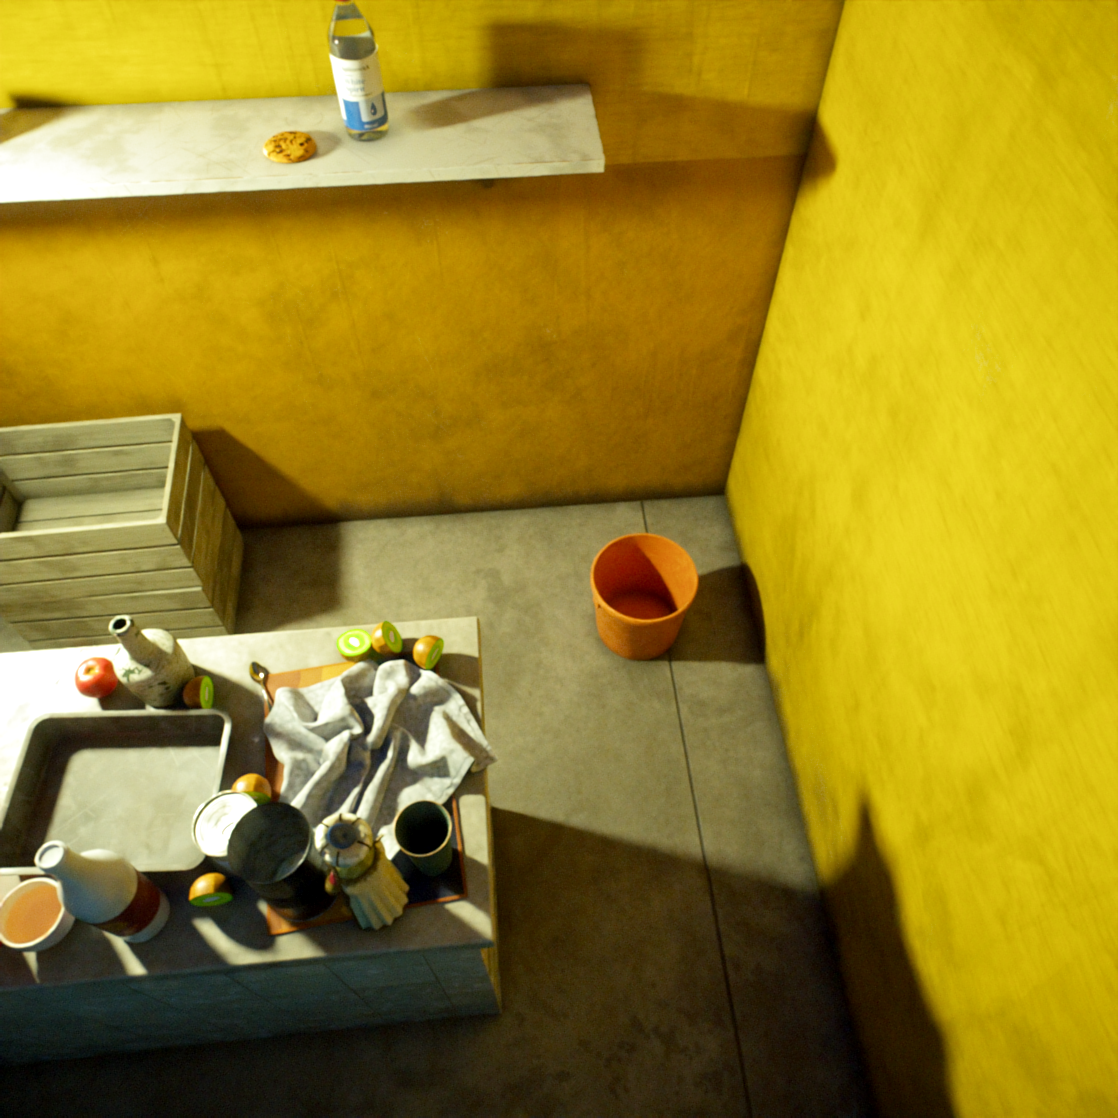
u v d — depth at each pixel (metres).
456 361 2.236
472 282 2.044
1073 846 1.119
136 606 2.309
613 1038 1.971
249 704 1.459
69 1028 1.664
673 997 2.015
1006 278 1.169
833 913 2.042
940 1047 1.542
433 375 2.267
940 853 1.484
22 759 1.357
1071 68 1.014
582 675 2.443
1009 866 1.272
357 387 2.279
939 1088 1.559
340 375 2.240
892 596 1.594
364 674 1.453
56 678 1.484
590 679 2.437
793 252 1.974
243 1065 1.945
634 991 2.021
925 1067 1.610
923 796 1.531
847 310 1.699
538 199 1.884
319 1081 1.928
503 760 2.313
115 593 2.261
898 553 1.556
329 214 1.871
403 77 1.654
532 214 1.913
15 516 2.374
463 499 2.689
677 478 2.695
